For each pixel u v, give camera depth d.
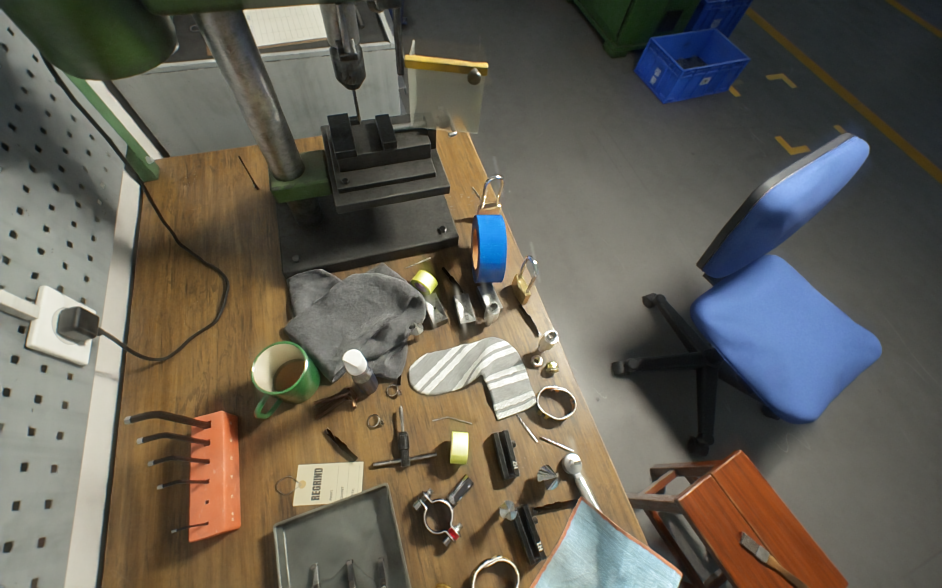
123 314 0.693
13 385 0.425
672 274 1.836
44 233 0.512
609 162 2.176
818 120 2.502
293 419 0.623
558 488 0.602
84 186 0.608
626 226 1.959
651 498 1.125
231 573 0.523
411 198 0.663
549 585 0.540
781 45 2.923
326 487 0.579
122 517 0.545
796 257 1.940
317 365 0.652
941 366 1.700
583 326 1.671
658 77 2.452
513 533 0.569
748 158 2.275
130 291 0.727
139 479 0.568
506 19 2.826
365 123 0.659
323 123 1.012
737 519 0.953
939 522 1.394
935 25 3.257
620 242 1.907
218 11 0.397
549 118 2.323
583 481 0.592
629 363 1.503
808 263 1.927
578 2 2.877
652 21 2.531
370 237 0.762
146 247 0.755
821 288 1.858
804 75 2.746
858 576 1.296
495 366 0.682
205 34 0.437
